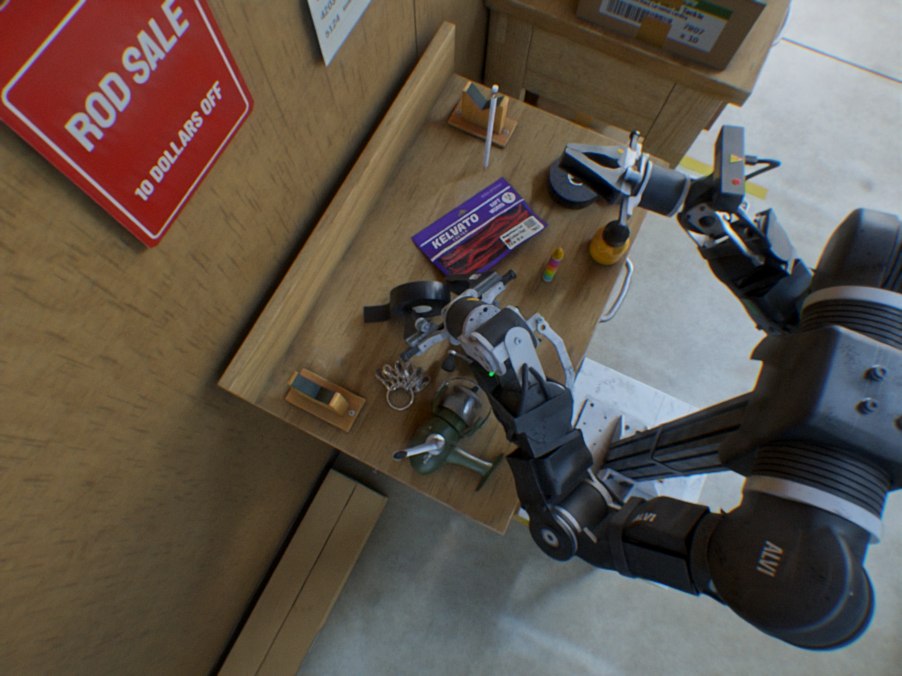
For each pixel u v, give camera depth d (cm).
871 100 201.6
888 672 151.5
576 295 85.4
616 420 121.8
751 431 54.9
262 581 149.9
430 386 81.5
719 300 180.7
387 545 160.1
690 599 156.3
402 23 79.6
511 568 158.4
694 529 53.8
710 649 152.9
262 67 55.6
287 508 141.1
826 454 48.0
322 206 82.0
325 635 153.8
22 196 38.4
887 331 50.7
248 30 51.4
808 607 43.8
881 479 47.5
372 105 82.4
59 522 58.2
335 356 82.8
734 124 198.9
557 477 60.7
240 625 149.2
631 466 101.2
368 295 85.4
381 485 164.7
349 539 150.2
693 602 156.1
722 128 71.2
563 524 61.5
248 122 57.4
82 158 40.4
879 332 50.6
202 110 49.3
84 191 41.9
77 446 55.4
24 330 43.4
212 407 78.3
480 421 77.6
